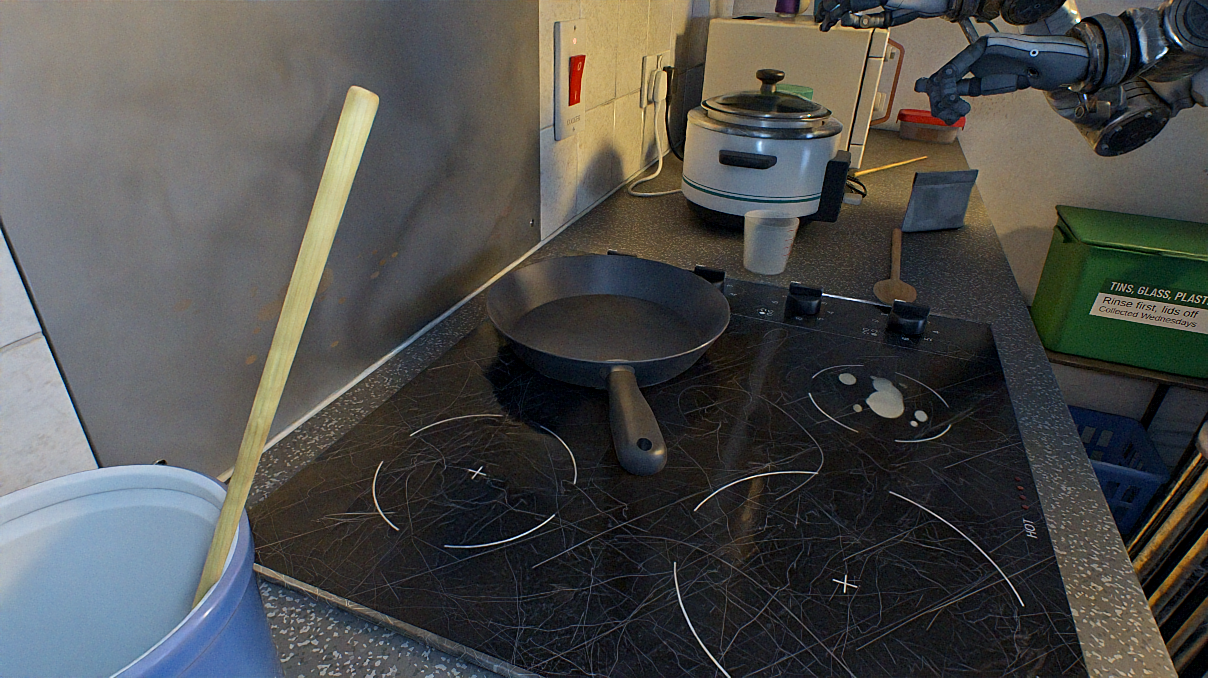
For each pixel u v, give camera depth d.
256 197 0.463
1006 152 1.675
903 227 1.016
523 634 0.374
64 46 0.336
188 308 0.431
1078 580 0.431
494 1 0.691
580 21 0.875
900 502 0.481
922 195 0.995
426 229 0.661
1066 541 0.461
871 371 0.642
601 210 1.064
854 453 0.529
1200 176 1.556
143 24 0.369
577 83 0.898
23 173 0.330
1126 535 1.693
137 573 0.287
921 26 1.625
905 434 0.554
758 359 0.654
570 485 0.484
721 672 0.358
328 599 0.389
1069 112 0.884
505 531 0.442
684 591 0.404
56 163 0.343
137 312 0.400
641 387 0.602
